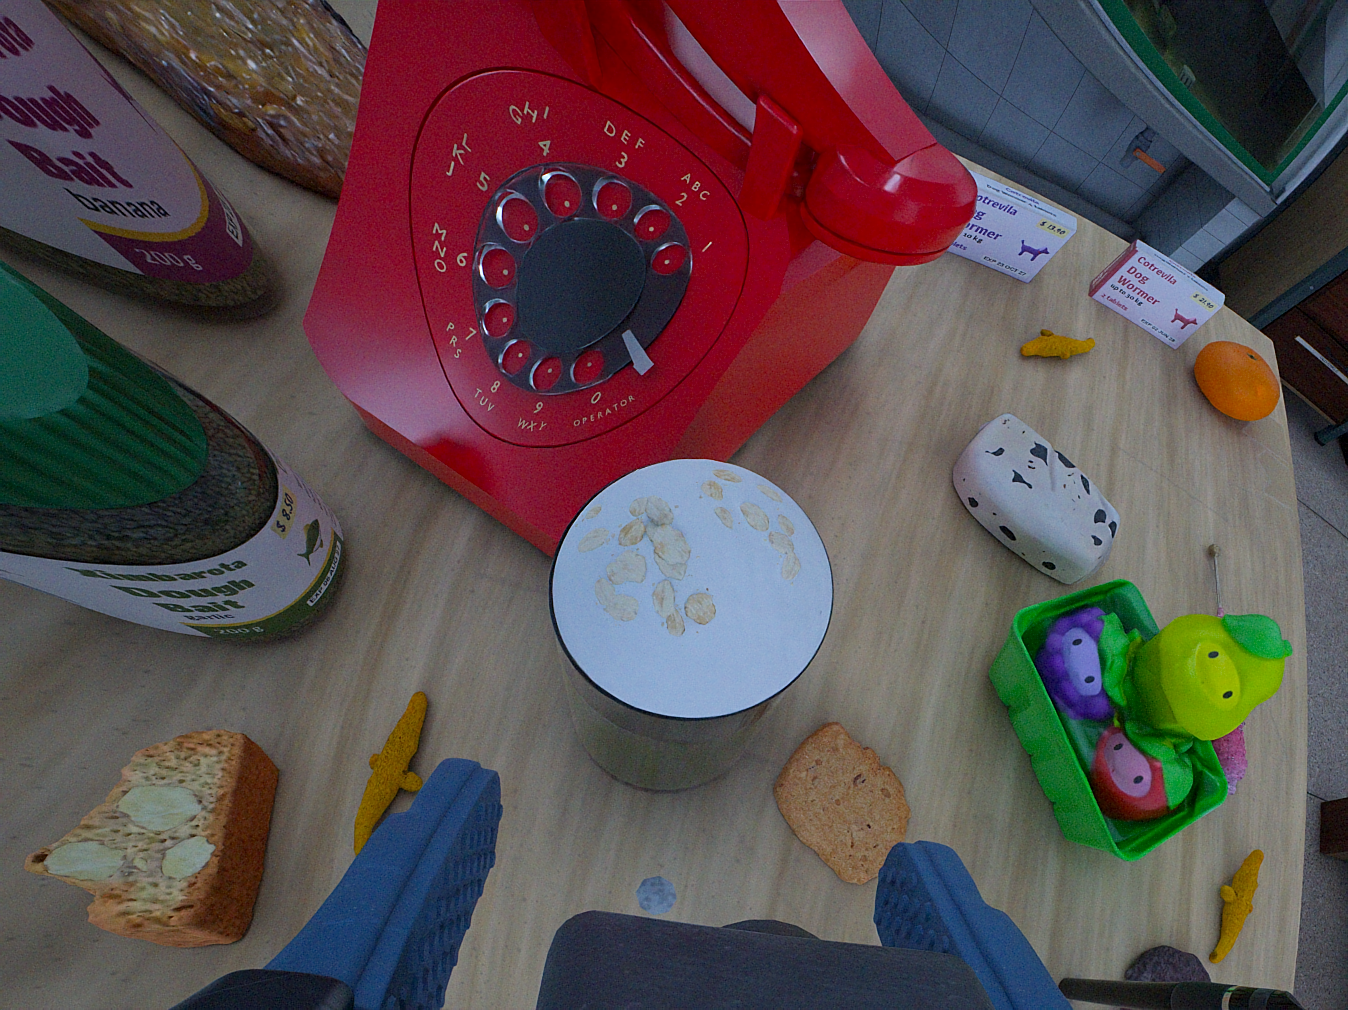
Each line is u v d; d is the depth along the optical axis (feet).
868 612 1.005
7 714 0.513
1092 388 1.320
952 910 0.336
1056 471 1.113
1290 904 1.327
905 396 1.099
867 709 0.981
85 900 0.509
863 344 1.078
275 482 0.505
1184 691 0.873
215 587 0.491
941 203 0.571
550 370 0.644
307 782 0.598
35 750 0.514
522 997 0.712
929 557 1.068
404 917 0.183
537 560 0.789
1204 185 4.948
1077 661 0.950
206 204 0.591
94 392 0.402
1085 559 1.112
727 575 0.496
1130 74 3.647
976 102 5.069
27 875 0.501
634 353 0.645
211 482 0.474
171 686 0.551
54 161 0.535
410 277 0.571
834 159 0.527
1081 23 3.471
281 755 0.586
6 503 0.409
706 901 0.841
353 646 0.644
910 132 0.538
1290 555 1.534
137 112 0.566
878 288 0.926
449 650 0.719
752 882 0.871
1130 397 1.371
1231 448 1.511
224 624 0.530
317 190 0.684
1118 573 1.248
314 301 0.569
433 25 0.521
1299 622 1.497
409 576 0.692
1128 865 1.149
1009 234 1.158
